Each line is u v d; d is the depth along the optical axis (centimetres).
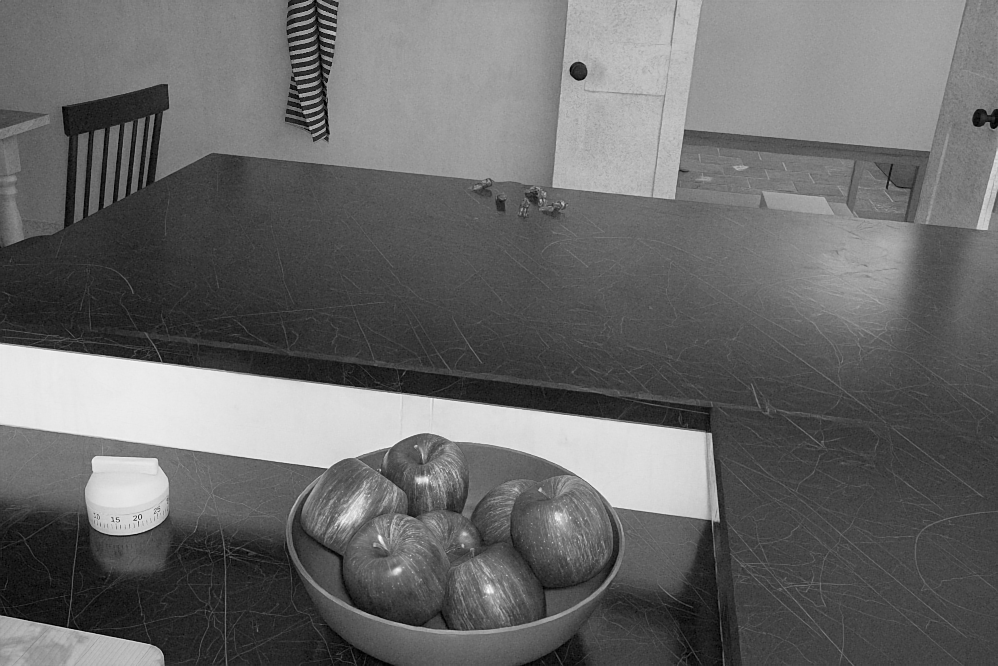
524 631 67.9
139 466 89.3
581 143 360.0
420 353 96.9
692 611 84.1
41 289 105.7
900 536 72.8
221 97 384.3
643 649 79.4
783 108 424.0
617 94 353.6
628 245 133.1
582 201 152.0
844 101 419.4
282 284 111.6
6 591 81.0
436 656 68.4
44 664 71.0
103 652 72.4
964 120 329.2
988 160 311.3
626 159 362.6
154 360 97.9
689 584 87.5
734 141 433.5
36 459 99.5
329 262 119.3
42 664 71.0
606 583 72.7
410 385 94.8
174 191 142.7
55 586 81.9
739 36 415.9
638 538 93.5
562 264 124.2
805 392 94.4
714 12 413.9
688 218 147.0
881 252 137.4
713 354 101.3
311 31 359.8
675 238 137.4
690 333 106.0
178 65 382.1
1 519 89.9
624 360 98.5
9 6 383.3
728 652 62.1
